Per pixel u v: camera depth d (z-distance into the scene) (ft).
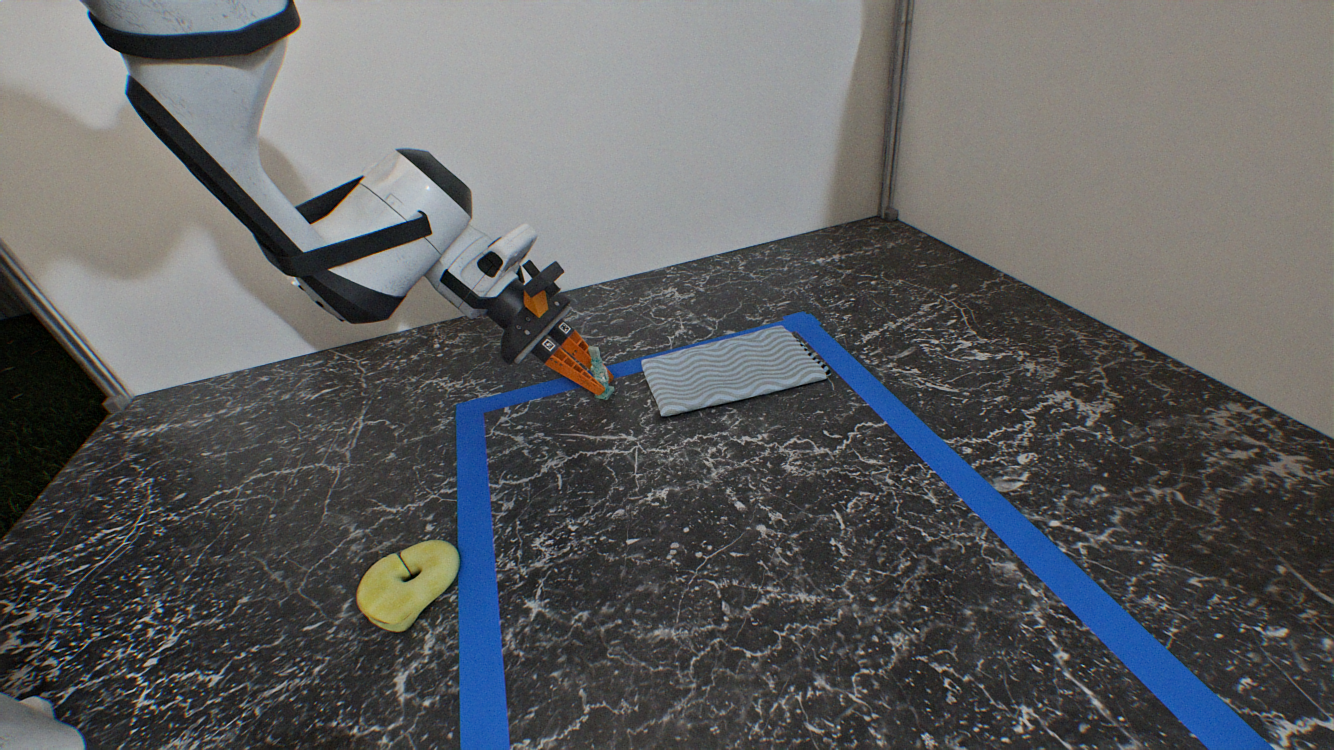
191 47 1.160
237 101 1.284
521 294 2.193
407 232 1.755
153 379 2.857
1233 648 1.290
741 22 2.744
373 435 2.354
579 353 2.342
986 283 2.718
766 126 3.048
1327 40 1.509
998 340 2.340
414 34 2.414
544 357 2.230
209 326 2.799
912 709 1.272
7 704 1.385
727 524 1.753
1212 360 1.987
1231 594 1.388
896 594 1.498
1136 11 1.920
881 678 1.333
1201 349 2.012
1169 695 1.230
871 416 2.066
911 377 2.217
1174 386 1.994
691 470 1.960
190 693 1.524
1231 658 1.274
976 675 1.313
